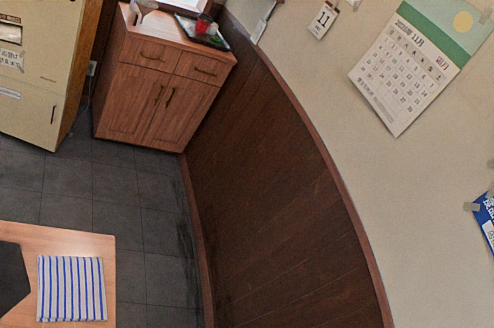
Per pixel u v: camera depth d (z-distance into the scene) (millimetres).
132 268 1608
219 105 1508
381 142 546
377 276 548
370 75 547
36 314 650
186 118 1705
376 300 543
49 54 1351
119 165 1956
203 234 1621
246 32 1192
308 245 850
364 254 603
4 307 653
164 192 1869
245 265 1213
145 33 1304
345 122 681
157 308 1503
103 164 1952
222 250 1414
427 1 288
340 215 713
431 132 376
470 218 280
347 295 652
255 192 1188
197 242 1671
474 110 243
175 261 1636
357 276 624
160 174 1941
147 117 1755
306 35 804
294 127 936
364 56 556
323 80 758
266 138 1115
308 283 828
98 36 1754
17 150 1975
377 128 556
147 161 1990
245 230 1242
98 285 680
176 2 1493
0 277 673
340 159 714
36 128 1812
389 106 497
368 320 558
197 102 1589
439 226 366
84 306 657
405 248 467
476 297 250
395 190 505
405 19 376
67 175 1891
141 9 1274
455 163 315
